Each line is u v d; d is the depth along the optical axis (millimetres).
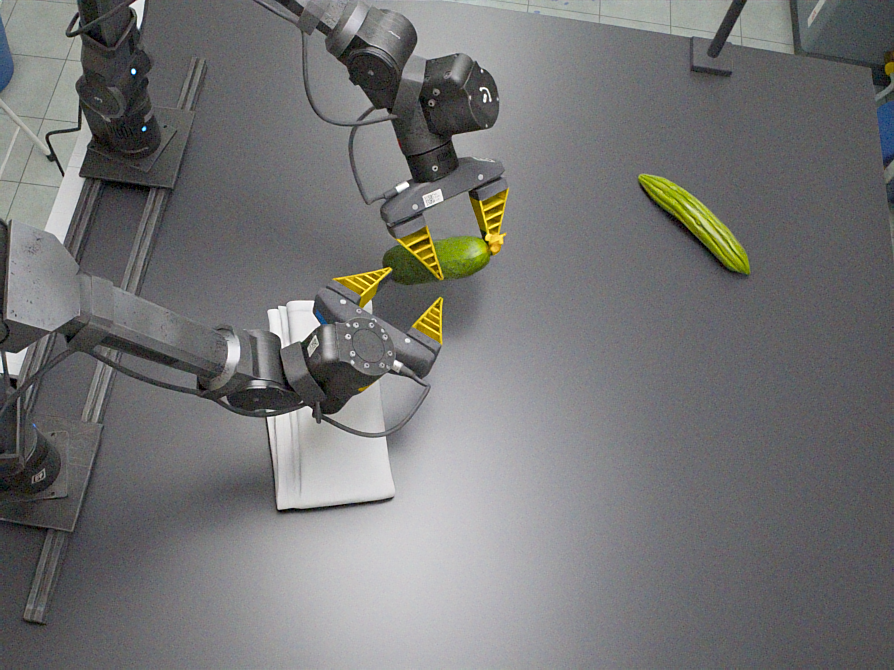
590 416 1008
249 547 941
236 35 1217
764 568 944
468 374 1025
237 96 1174
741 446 998
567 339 1045
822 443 1002
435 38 1222
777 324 1060
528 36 1228
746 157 1157
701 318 1061
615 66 1211
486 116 820
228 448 983
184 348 690
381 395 1012
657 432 1002
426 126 849
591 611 923
